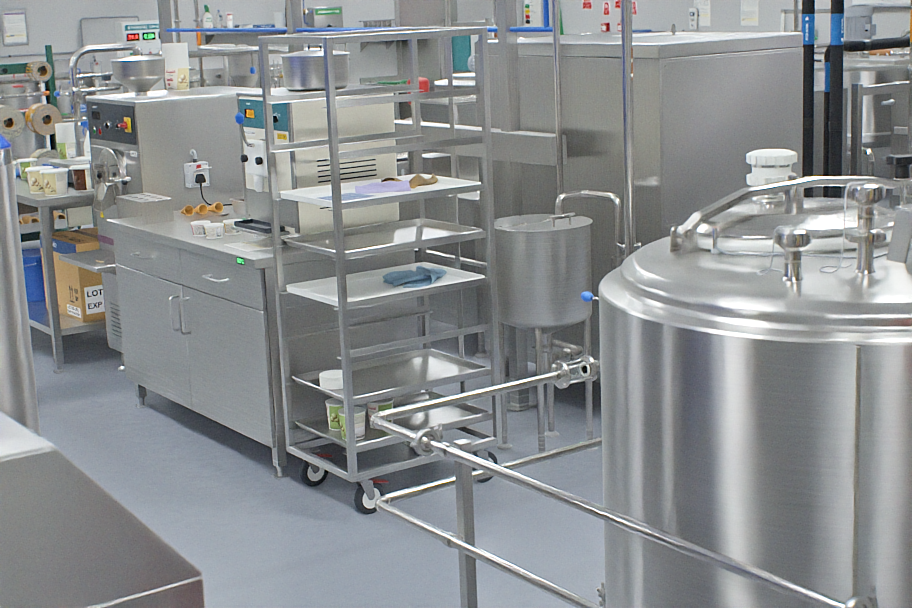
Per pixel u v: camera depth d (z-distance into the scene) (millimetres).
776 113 5994
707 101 5762
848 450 2661
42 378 7252
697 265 3013
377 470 5129
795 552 2738
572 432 6019
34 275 7976
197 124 6784
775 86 5968
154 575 1973
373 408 5322
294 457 5848
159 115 6670
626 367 2980
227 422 5831
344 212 5633
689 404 2818
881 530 2678
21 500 1850
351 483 5510
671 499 2900
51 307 7272
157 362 6326
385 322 5744
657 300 2927
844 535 2696
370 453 5858
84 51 7697
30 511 1859
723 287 2828
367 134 5641
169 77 7176
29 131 12880
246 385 5636
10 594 1860
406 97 5001
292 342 5516
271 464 5773
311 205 5545
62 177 7235
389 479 5537
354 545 4892
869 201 2792
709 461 2806
